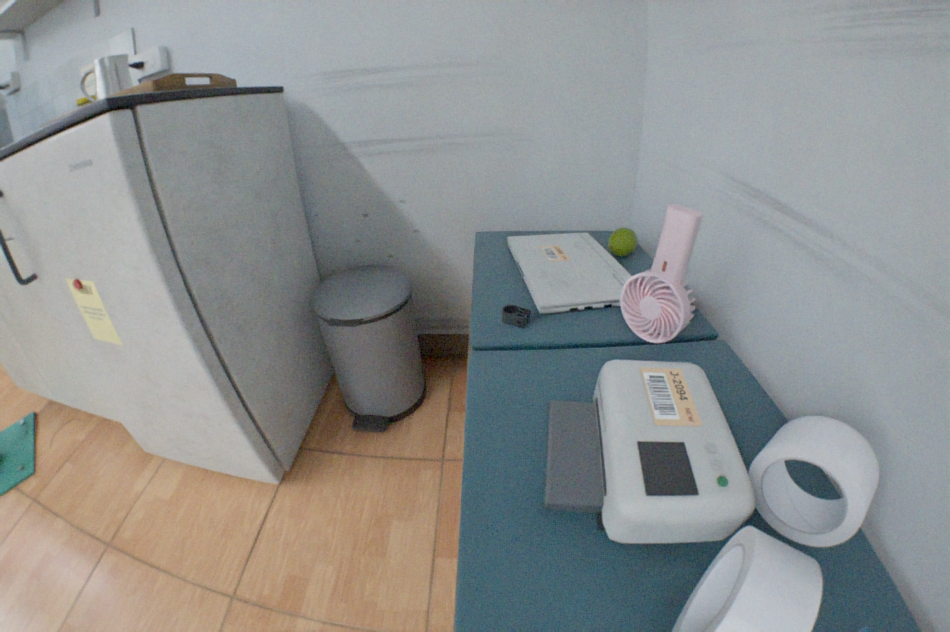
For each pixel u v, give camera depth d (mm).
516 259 711
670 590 198
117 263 410
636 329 491
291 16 689
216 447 622
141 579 441
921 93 163
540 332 514
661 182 730
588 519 265
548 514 273
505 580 223
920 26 143
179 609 414
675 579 205
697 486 211
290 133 830
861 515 149
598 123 805
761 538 148
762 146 402
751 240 446
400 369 853
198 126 476
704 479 215
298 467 766
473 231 952
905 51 166
